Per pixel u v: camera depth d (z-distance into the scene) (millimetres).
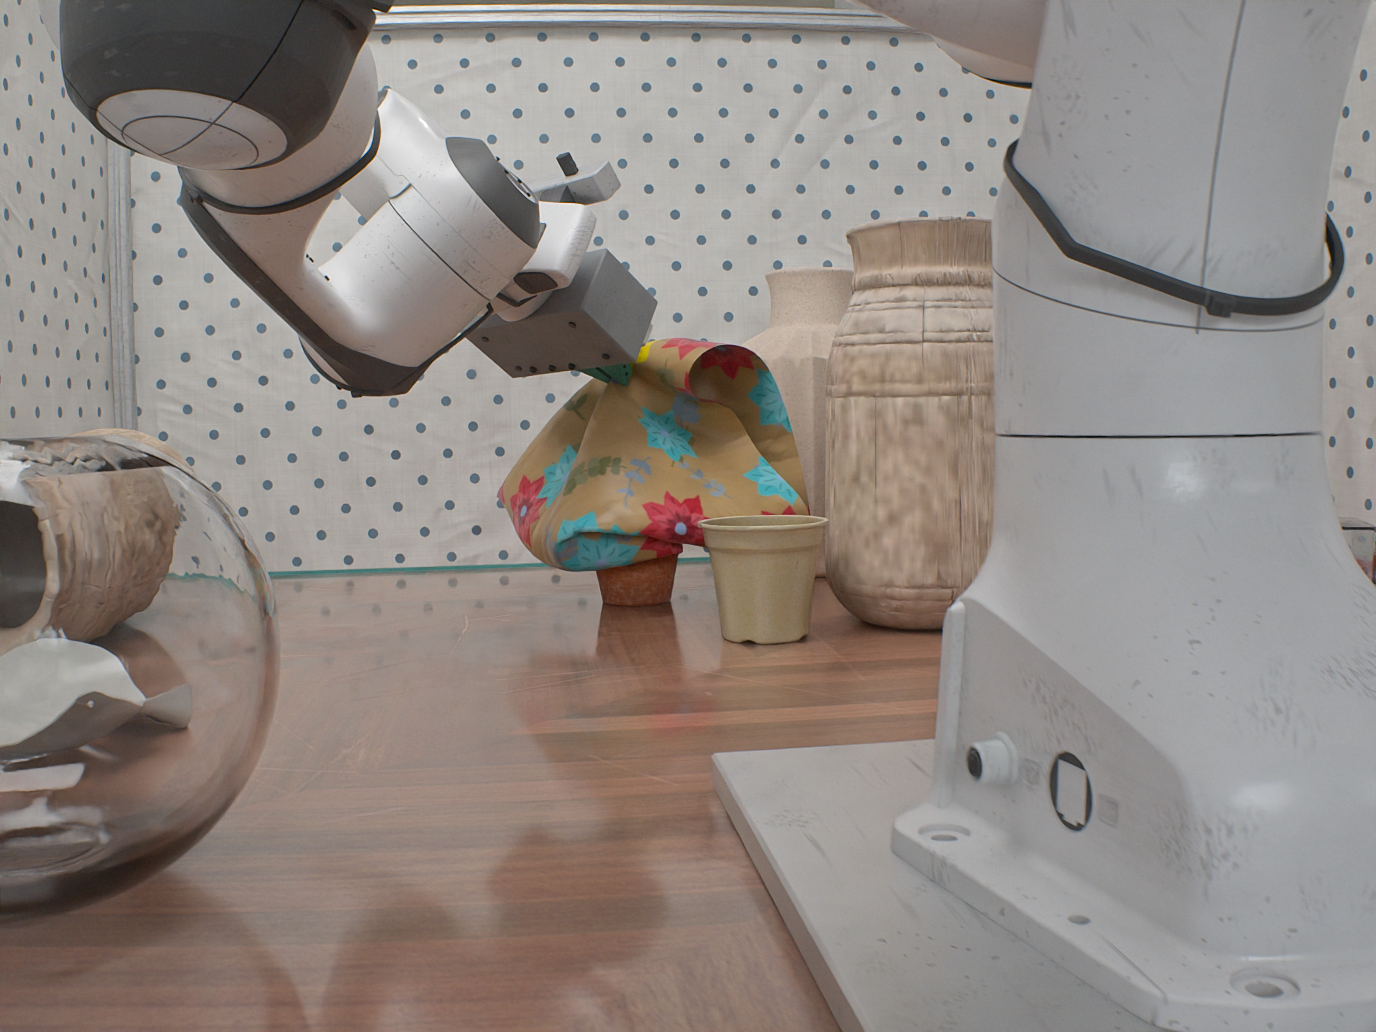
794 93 1324
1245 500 354
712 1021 326
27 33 1010
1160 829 310
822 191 1336
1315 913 287
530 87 1295
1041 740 366
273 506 1303
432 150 793
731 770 514
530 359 1003
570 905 411
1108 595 352
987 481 864
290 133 418
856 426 891
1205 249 348
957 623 410
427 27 1274
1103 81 348
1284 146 343
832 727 636
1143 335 357
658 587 1054
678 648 861
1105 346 364
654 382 1036
